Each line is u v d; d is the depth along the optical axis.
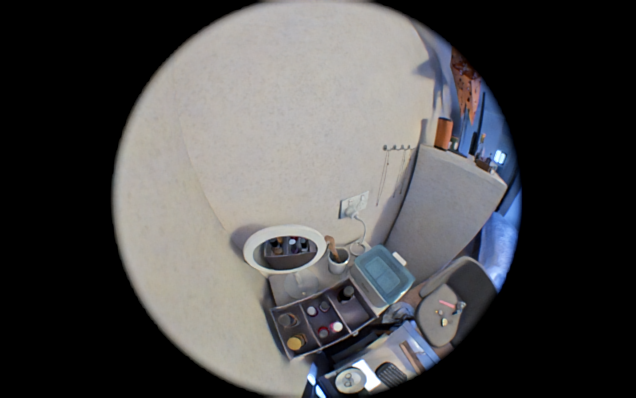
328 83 0.189
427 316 0.288
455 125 0.680
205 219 0.176
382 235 0.749
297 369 0.128
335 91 0.204
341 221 0.436
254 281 0.297
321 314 0.257
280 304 0.326
